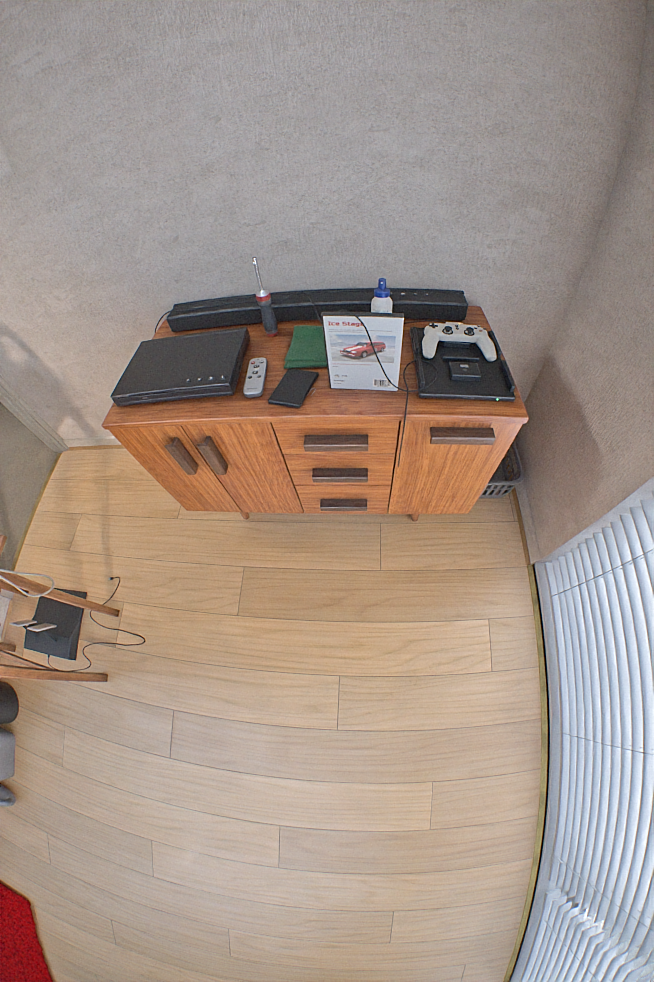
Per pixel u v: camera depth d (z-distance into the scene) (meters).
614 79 0.266
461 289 0.863
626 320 0.626
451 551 1.227
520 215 0.645
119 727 0.911
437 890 0.558
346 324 0.575
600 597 0.774
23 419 1.335
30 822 0.616
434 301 0.805
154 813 0.736
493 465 0.828
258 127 0.492
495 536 1.244
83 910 0.389
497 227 0.685
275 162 0.572
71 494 1.455
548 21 0.188
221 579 1.216
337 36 0.300
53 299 0.849
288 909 0.531
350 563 1.228
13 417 1.823
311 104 0.448
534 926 0.367
